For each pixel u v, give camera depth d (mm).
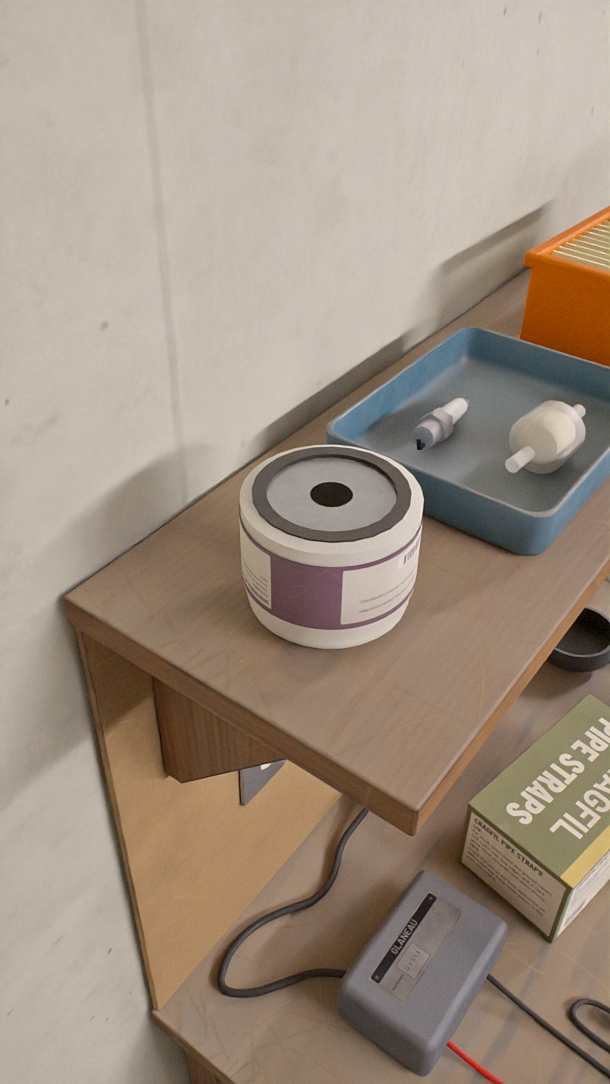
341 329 535
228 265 430
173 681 394
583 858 689
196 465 471
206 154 390
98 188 351
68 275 355
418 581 428
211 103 381
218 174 401
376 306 558
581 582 429
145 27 339
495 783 740
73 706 465
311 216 469
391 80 479
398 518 362
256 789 657
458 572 433
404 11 465
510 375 573
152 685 499
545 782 742
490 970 695
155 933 623
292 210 454
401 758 349
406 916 691
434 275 604
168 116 365
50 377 368
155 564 436
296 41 409
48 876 507
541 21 589
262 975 703
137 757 516
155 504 456
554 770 751
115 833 548
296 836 774
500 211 649
